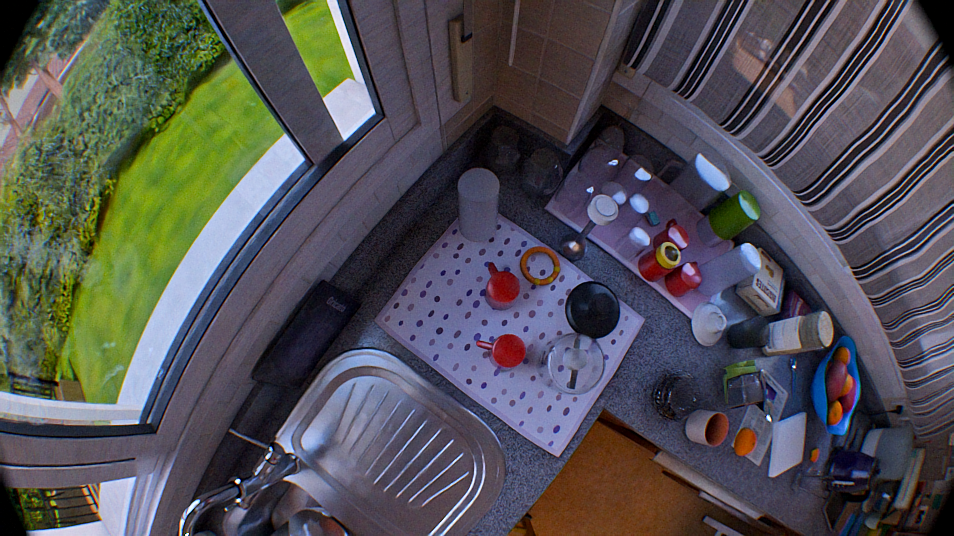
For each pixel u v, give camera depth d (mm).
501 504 547
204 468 439
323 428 587
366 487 554
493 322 649
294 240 429
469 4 341
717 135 538
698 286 604
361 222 557
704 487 591
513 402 602
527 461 574
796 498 485
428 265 678
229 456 491
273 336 497
